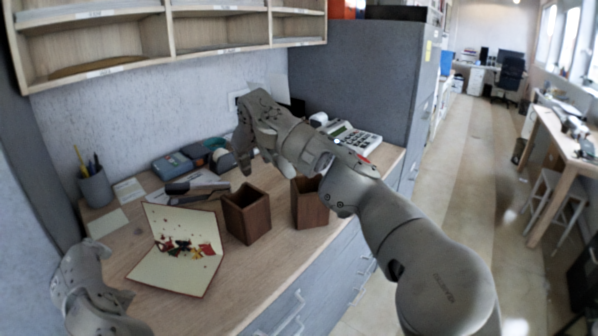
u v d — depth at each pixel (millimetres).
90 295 179
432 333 113
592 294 673
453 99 4726
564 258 1090
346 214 292
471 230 1499
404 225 195
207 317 338
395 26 787
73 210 557
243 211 448
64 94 518
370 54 884
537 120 1864
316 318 639
